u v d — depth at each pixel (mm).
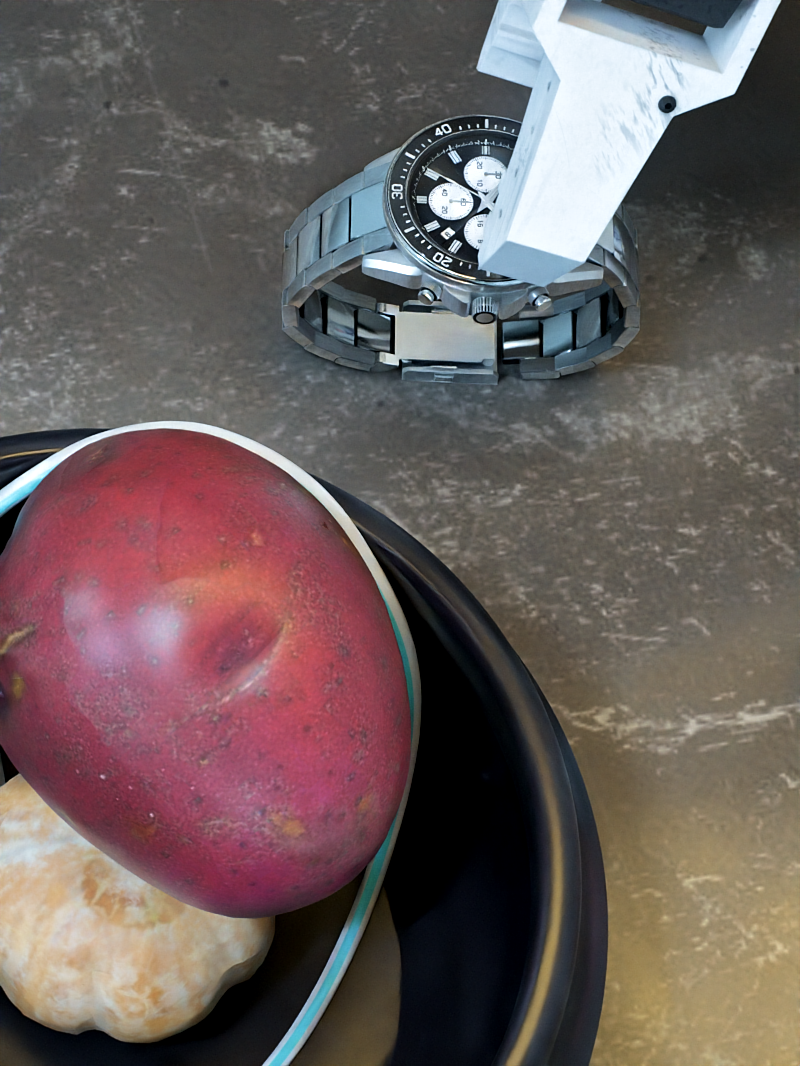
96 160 587
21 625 405
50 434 451
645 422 566
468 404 564
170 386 560
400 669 416
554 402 566
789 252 591
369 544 447
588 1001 433
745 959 507
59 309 567
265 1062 470
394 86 605
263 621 395
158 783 397
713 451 563
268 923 456
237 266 577
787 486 561
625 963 505
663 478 559
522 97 606
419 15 616
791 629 544
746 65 467
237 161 591
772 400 571
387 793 411
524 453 559
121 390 559
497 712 438
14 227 577
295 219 584
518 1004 409
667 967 505
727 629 542
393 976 483
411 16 615
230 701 393
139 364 562
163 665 393
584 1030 431
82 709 398
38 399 556
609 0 623
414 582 444
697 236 591
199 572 395
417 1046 474
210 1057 473
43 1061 470
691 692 535
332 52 608
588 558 548
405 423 560
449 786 484
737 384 572
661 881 514
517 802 461
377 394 563
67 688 398
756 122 608
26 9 607
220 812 398
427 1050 473
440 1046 471
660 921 510
